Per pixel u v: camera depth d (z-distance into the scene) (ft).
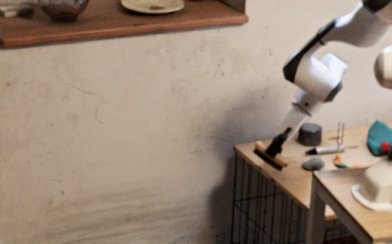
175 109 10.937
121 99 10.633
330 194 8.662
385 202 8.374
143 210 11.228
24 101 10.197
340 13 11.357
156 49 10.590
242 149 11.198
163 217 11.367
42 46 10.066
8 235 10.660
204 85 10.977
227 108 11.198
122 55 10.457
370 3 8.916
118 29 10.228
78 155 10.662
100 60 10.377
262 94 11.318
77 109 10.468
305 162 10.777
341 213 8.481
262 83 11.266
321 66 9.944
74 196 10.816
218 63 10.950
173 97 10.875
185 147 11.158
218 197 11.572
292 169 10.754
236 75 11.094
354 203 8.449
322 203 9.038
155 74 10.690
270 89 11.337
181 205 11.407
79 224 10.962
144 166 11.033
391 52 8.133
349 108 11.880
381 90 11.980
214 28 10.778
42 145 10.452
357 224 8.173
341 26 9.547
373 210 8.319
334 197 8.585
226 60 10.976
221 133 11.282
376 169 8.462
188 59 10.785
